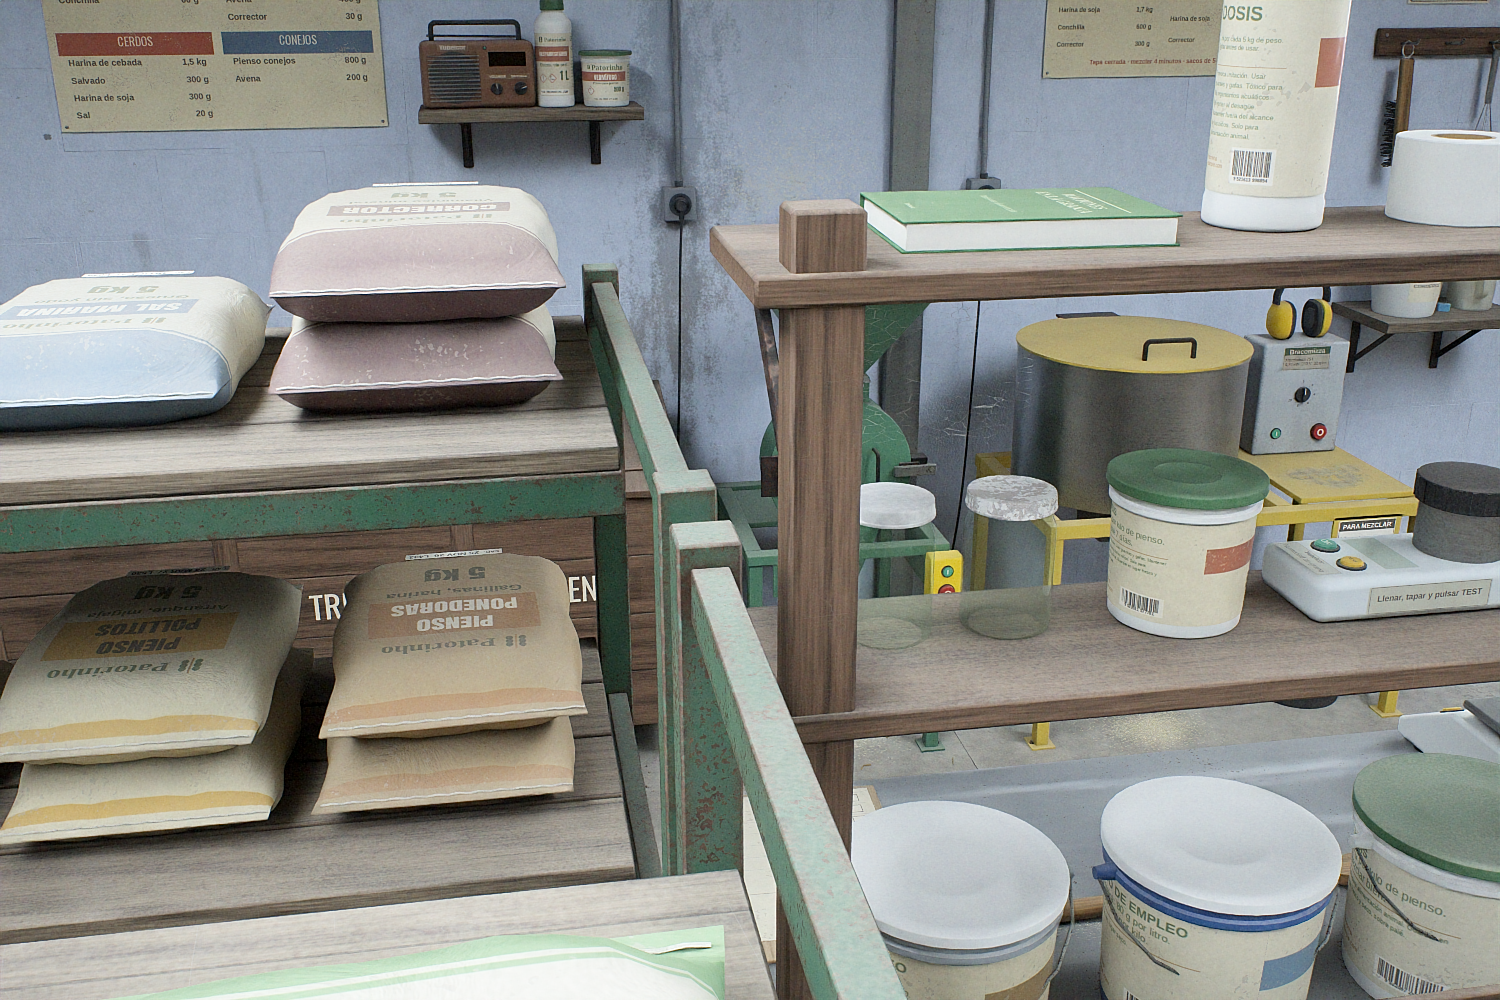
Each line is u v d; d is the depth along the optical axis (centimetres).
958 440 403.2
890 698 106.2
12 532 116.9
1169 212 101.6
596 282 166.4
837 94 364.8
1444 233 106.1
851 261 92.9
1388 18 383.0
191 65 336.3
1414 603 118.3
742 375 385.8
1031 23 367.1
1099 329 359.2
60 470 118.0
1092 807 173.1
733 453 392.9
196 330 130.6
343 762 143.8
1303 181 105.1
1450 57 389.7
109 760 138.9
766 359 103.8
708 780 92.0
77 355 125.8
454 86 333.7
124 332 127.4
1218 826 135.5
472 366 130.6
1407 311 388.5
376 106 346.3
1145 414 331.9
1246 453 382.1
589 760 156.4
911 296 93.8
